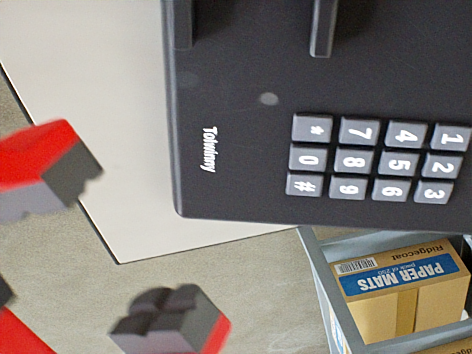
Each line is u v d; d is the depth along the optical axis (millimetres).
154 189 354
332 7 237
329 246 1647
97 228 370
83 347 2059
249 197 330
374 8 247
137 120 317
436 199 316
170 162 329
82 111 308
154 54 291
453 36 253
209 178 323
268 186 324
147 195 356
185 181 326
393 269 1649
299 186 317
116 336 135
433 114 283
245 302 2007
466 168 304
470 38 252
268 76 276
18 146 113
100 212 360
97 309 1910
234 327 2108
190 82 281
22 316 1880
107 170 338
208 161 314
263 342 2216
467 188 314
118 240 379
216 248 1787
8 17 264
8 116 1349
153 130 324
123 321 138
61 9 266
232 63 272
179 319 131
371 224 338
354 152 298
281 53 267
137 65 294
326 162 309
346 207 330
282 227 395
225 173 320
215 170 319
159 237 383
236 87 281
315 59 267
